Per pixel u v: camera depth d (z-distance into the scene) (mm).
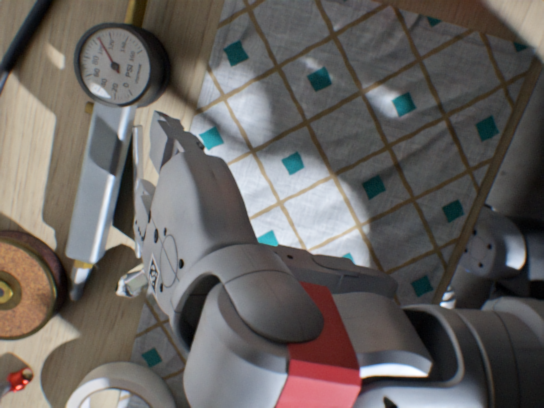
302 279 231
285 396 148
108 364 426
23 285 391
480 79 359
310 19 354
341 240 393
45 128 383
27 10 362
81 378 436
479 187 378
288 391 147
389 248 393
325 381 147
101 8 359
